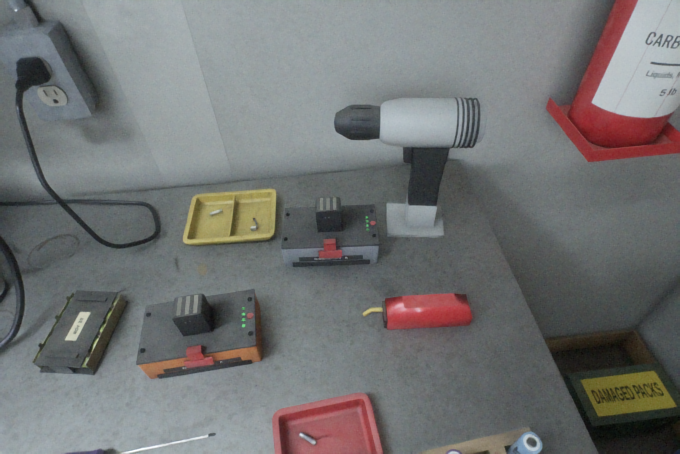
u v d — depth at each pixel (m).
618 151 0.610
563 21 0.609
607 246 1.042
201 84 0.622
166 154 0.706
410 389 0.485
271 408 0.477
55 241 0.660
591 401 1.179
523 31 0.614
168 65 0.596
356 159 0.757
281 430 0.449
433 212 0.618
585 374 1.230
